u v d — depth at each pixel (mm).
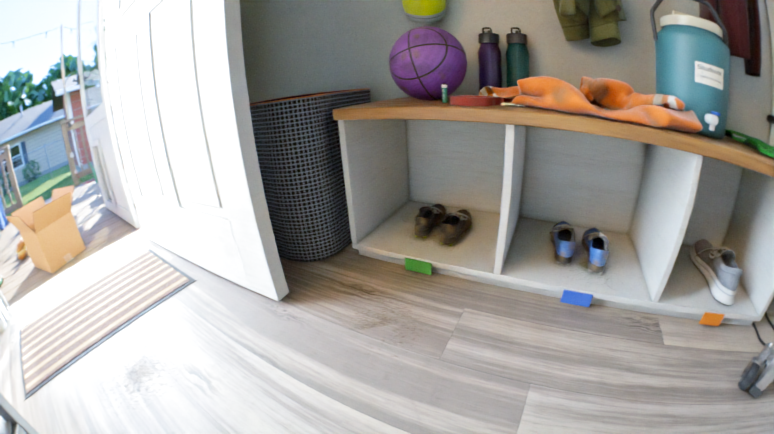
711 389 316
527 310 687
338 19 1066
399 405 494
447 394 506
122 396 449
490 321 672
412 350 618
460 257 830
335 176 928
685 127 409
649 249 630
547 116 526
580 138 823
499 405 466
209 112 612
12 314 580
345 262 956
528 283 707
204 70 569
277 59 1287
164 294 805
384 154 1000
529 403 456
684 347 446
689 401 324
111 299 763
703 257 582
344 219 997
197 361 583
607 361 495
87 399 408
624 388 421
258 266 752
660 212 583
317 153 848
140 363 550
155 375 526
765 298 337
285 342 653
